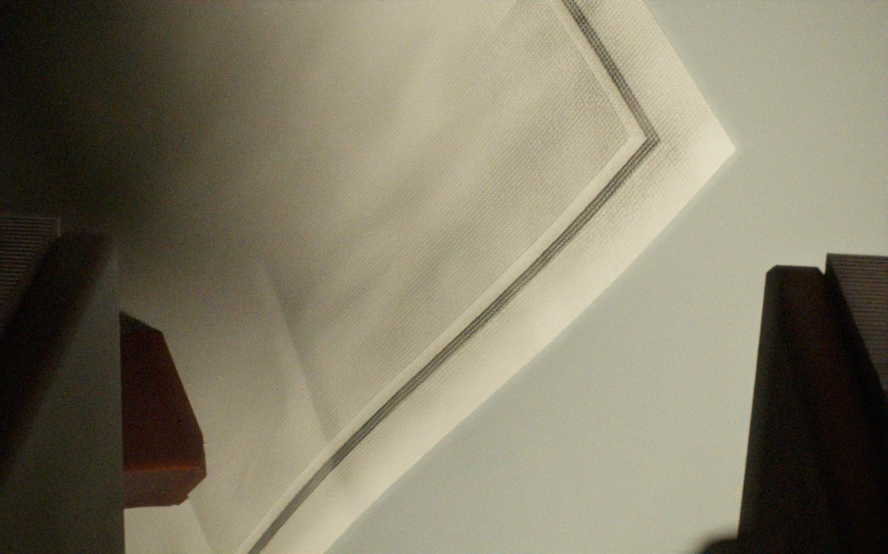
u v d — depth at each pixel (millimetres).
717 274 304
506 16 335
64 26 434
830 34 288
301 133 375
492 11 337
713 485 305
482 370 340
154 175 409
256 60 384
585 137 322
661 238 312
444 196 346
